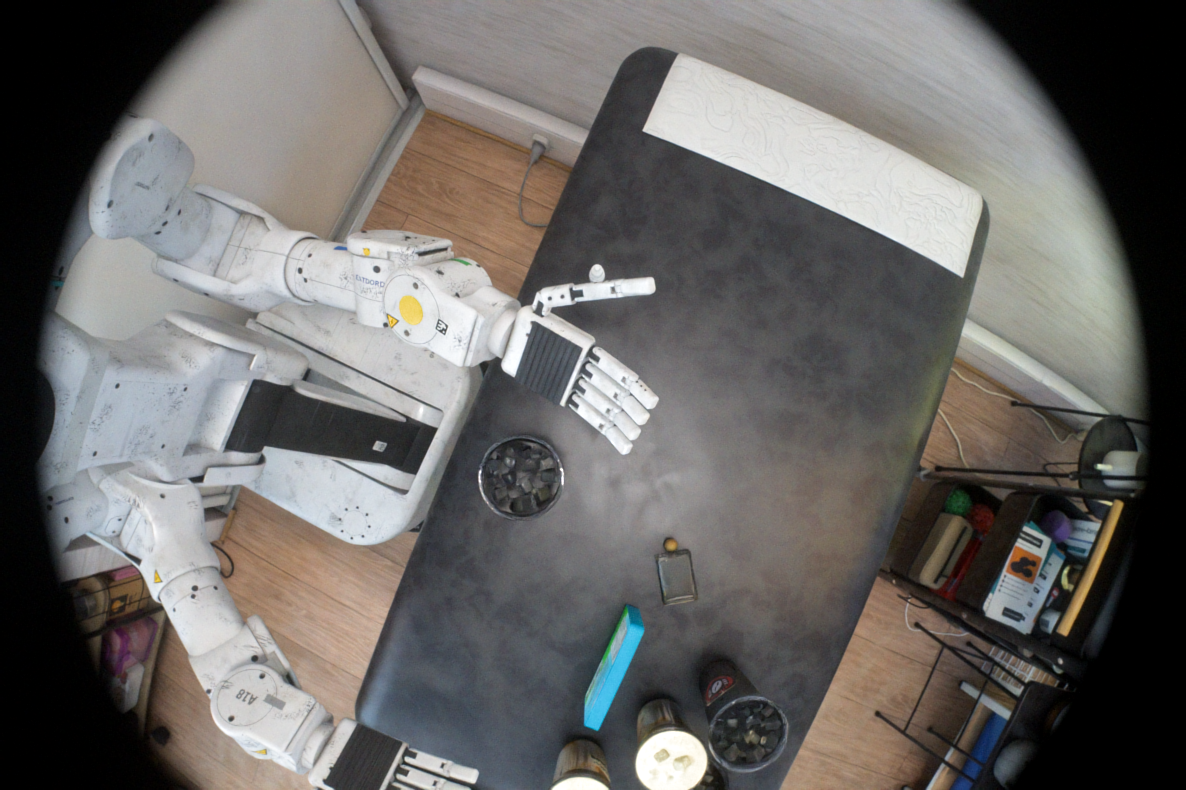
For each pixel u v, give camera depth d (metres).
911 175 0.696
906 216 0.693
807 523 0.680
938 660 1.255
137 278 0.828
